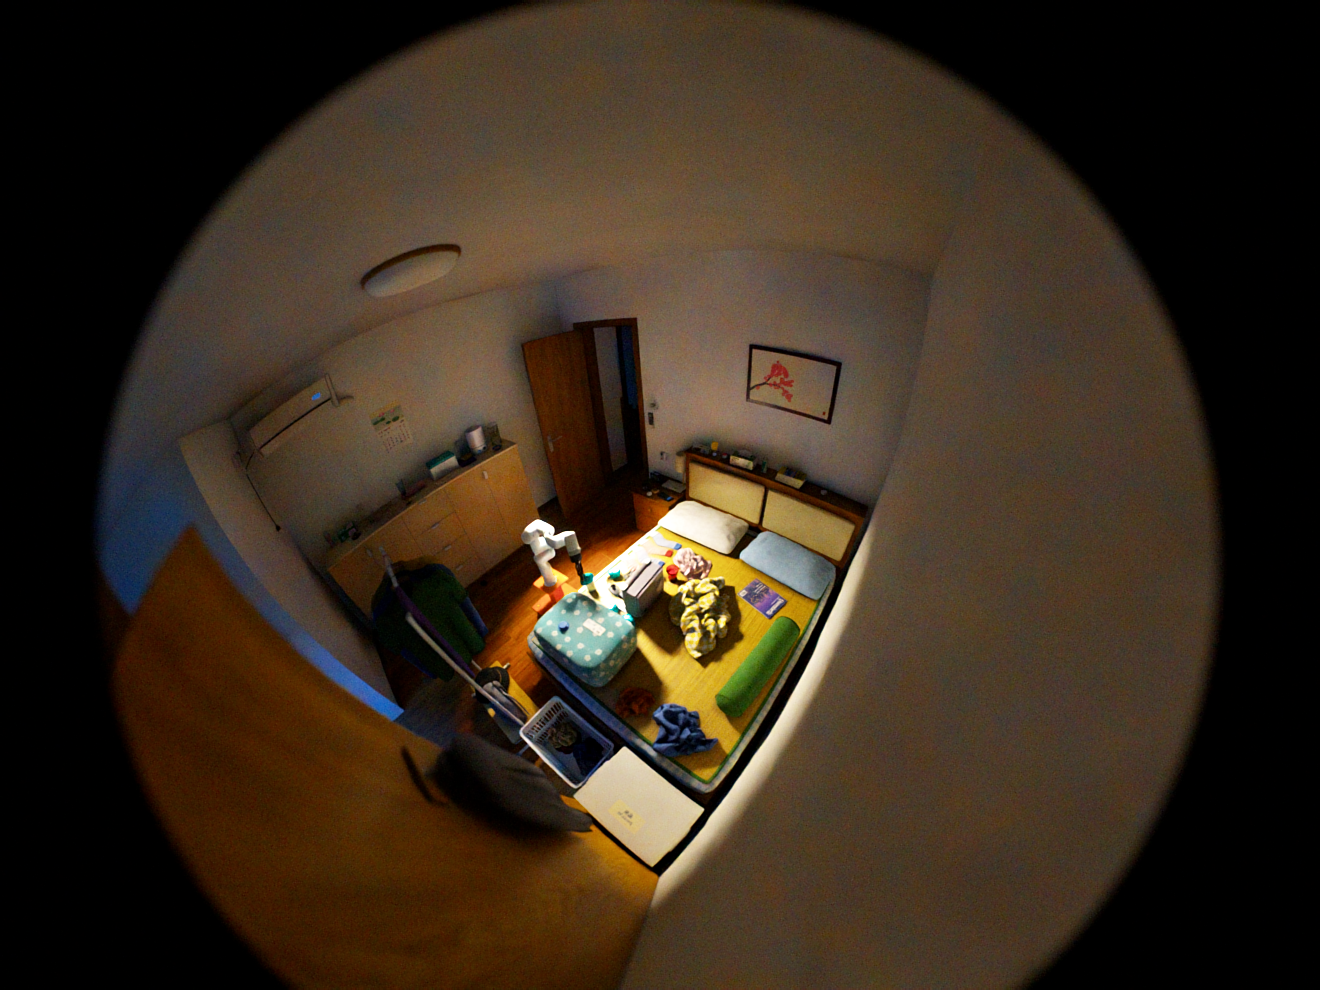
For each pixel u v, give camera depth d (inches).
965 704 4.88
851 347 58.24
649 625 78.66
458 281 49.24
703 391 94.08
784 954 3.39
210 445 19.03
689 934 8.78
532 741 67.54
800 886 5.98
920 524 17.71
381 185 5.80
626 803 48.17
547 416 112.51
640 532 135.45
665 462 124.15
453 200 13.28
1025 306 3.76
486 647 97.37
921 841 3.29
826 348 62.55
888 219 17.42
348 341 52.75
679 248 58.36
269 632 8.20
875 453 70.12
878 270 41.49
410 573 49.53
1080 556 2.32
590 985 5.85
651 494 117.02
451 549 103.25
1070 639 2.15
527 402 118.99
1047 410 3.66
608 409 145.89
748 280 62.39
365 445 73.86
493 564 121.82
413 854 7.77
